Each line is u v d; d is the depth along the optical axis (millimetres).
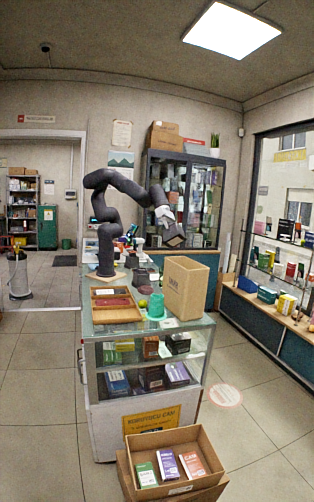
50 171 5665
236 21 1202
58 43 1574
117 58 1921
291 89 2034
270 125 2441
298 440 1202
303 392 1658
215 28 1330
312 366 1644
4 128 2103
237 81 2211
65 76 2140
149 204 1198
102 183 1243
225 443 1249
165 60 1943
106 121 2429
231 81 2234
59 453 1083
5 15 1008
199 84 2410
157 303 958
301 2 831
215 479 731
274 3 935
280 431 1303
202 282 959
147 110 2529
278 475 967
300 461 1034
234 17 1161
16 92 2034
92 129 2407
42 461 1000
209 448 869
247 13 1086
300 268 2001
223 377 1894
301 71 1715
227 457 1144
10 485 776
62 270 4379
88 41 1598
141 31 1481
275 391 1702
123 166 2610
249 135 2818
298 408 1492
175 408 1051
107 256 1376
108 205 2673
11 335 2186
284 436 1256
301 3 841
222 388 1761
